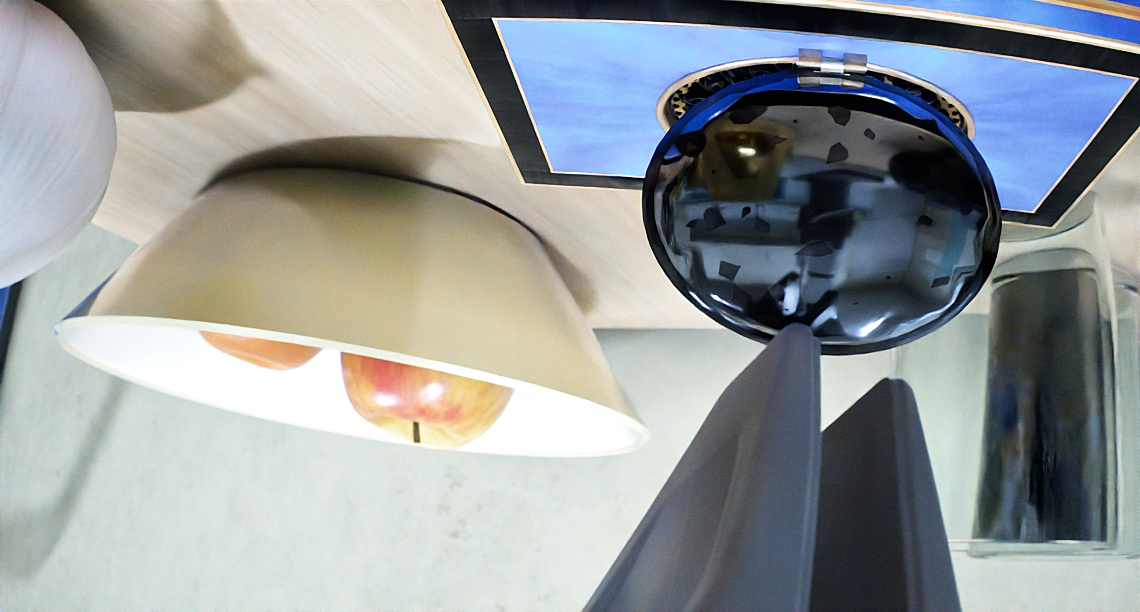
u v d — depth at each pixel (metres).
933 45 0.106
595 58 0.122
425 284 0.253
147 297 0.235
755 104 0.112
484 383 0.334
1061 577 0.342
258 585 0.514
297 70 0.225
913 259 0.107
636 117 0.138
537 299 0.282
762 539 0.061
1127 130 0.115
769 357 0.078
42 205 0.178
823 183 0.108
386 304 0.240
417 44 0.208
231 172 0.300
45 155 0.171
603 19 0.112
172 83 0.236
